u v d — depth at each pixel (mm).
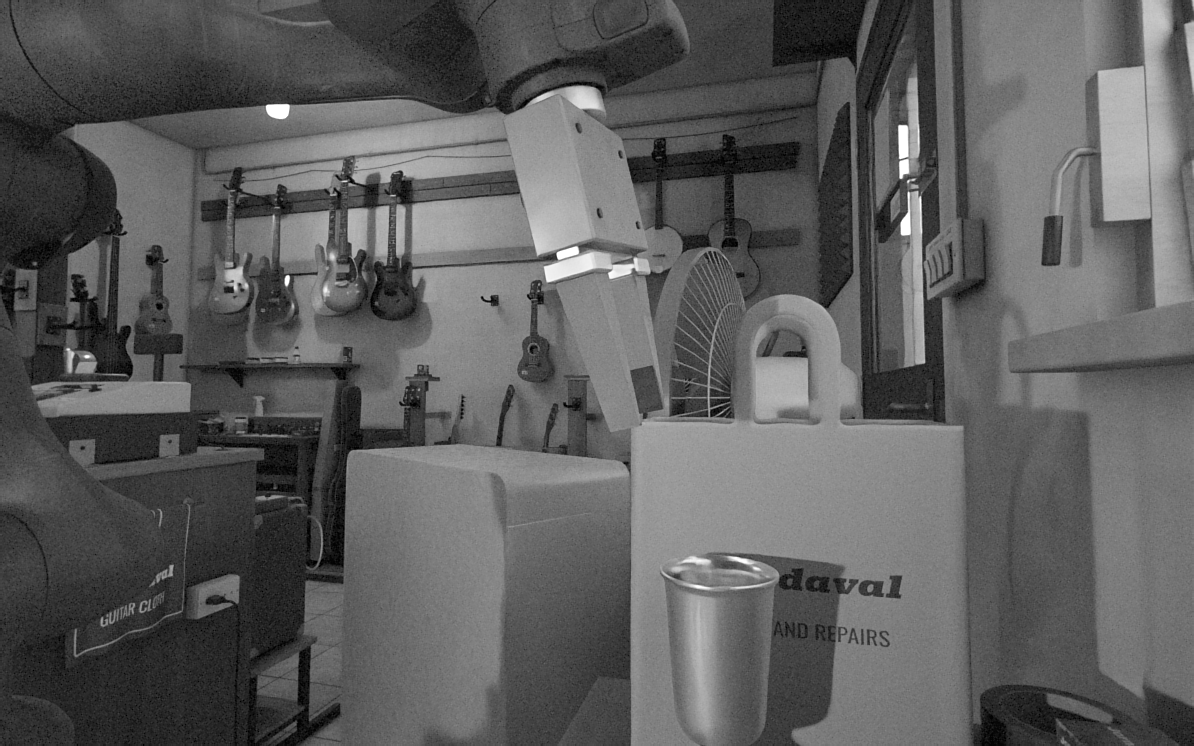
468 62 460
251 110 3973
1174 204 551
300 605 1905
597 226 364
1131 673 538
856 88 2035
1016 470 778
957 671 437
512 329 3873
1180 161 552
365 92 526
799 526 470
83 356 2703
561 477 1401
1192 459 457
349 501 1855
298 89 520
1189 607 463
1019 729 459
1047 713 514
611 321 374
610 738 533
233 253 4081
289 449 4260
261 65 503
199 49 466
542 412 3791
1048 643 696
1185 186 545
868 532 458
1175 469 477
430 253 4032
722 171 3562
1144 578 517
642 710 493
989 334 865
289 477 3681
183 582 1373
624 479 1530
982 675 911
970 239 883
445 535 1456
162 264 4251
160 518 1325
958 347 1004
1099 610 588
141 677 1346
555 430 3763
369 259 4151
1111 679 569
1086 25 601
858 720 453
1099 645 589
